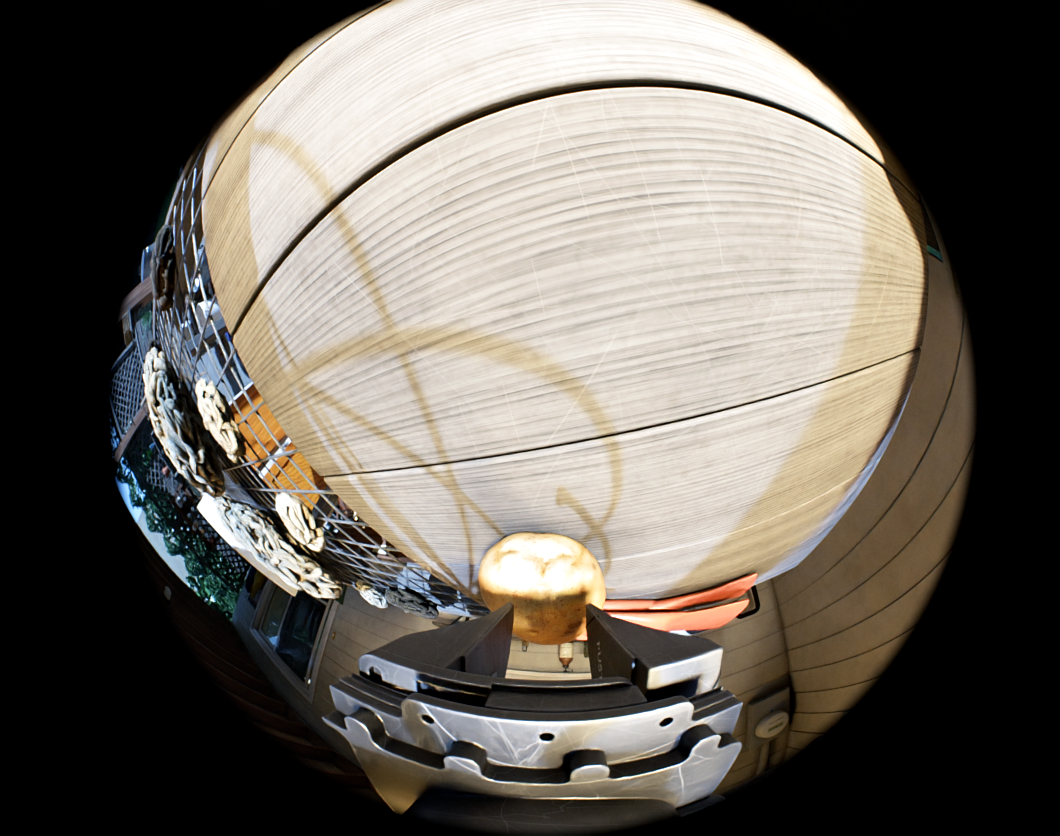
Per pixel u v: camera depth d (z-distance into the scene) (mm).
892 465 260
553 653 1080
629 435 122
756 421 111
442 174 63
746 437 117
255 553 215
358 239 75
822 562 540
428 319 95
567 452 129
